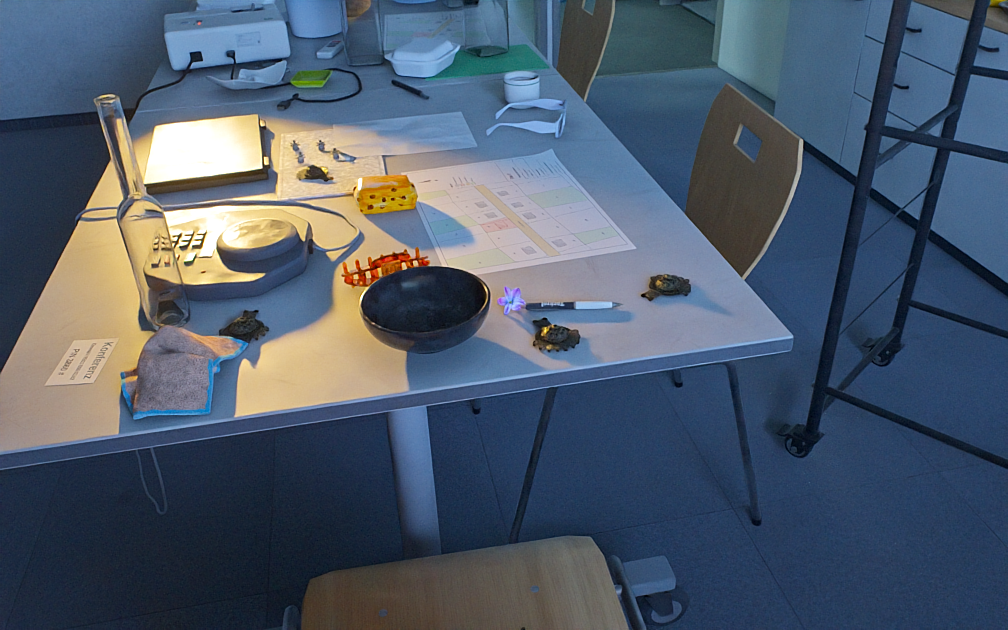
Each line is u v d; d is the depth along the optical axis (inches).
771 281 105.07
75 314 46.33
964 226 102.56
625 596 44.33
